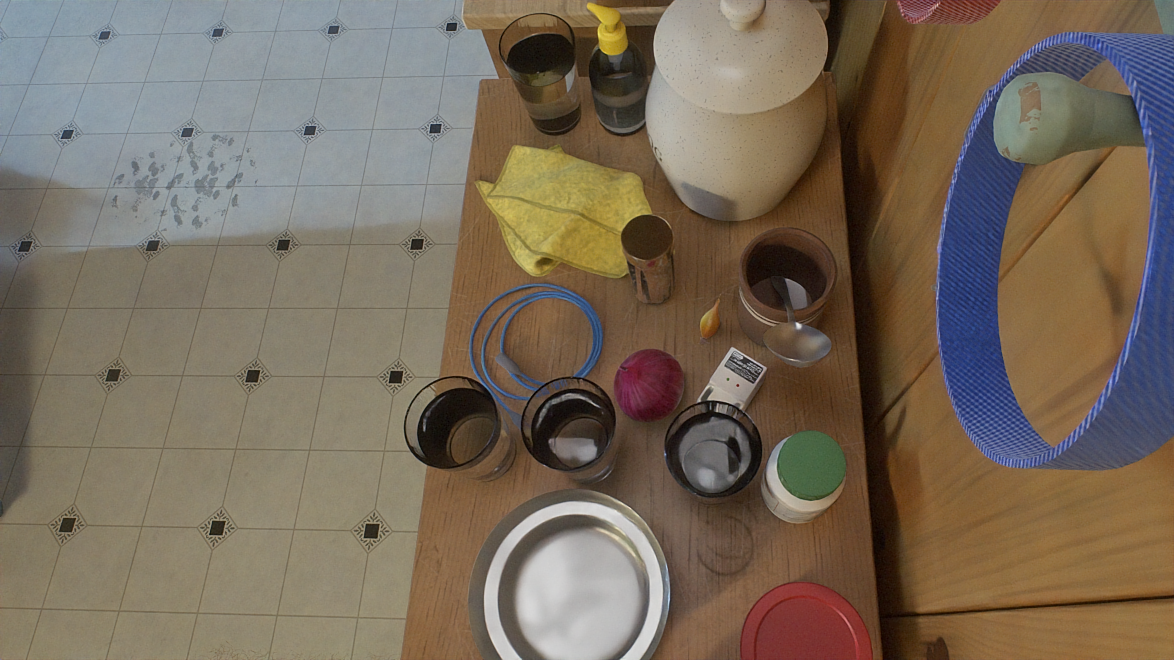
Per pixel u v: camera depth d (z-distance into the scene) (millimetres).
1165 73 194
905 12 376
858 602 681
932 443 590
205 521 1613
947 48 555
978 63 493
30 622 1556
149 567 1584
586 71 1070
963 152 300
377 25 2108
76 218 1926
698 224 835
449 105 1989
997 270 322
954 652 539
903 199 675
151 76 2088
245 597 1549
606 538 713
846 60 940
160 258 1866
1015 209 435
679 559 704
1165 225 182
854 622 616
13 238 1914
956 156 536
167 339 1781
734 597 689
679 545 709
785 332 652
